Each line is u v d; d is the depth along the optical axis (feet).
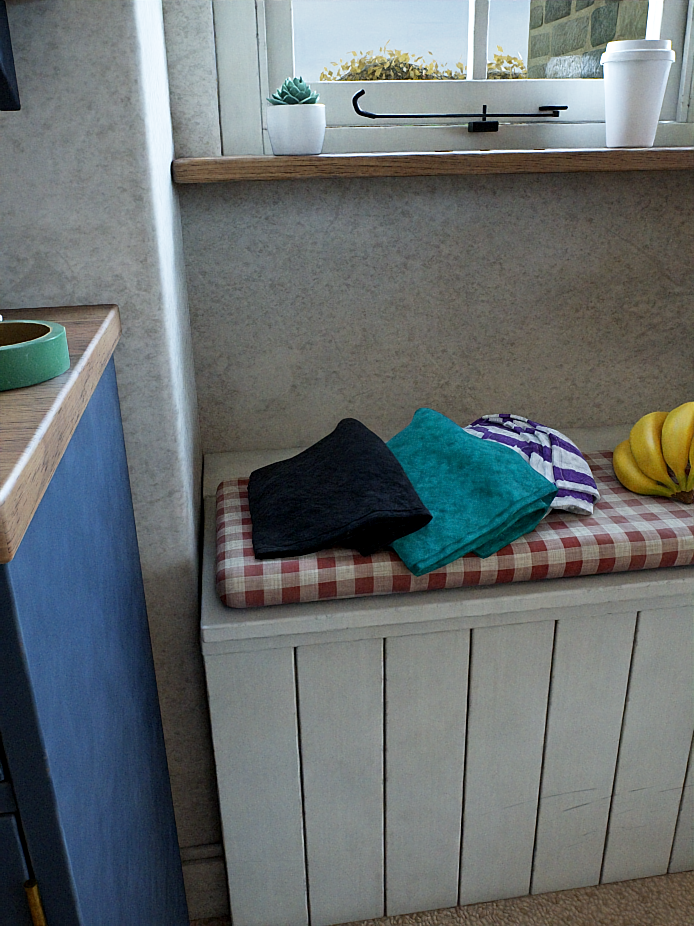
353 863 3.121
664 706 3.055
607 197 3.788
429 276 3.806
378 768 2.961
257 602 2.607
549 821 3.192
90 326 2.071
